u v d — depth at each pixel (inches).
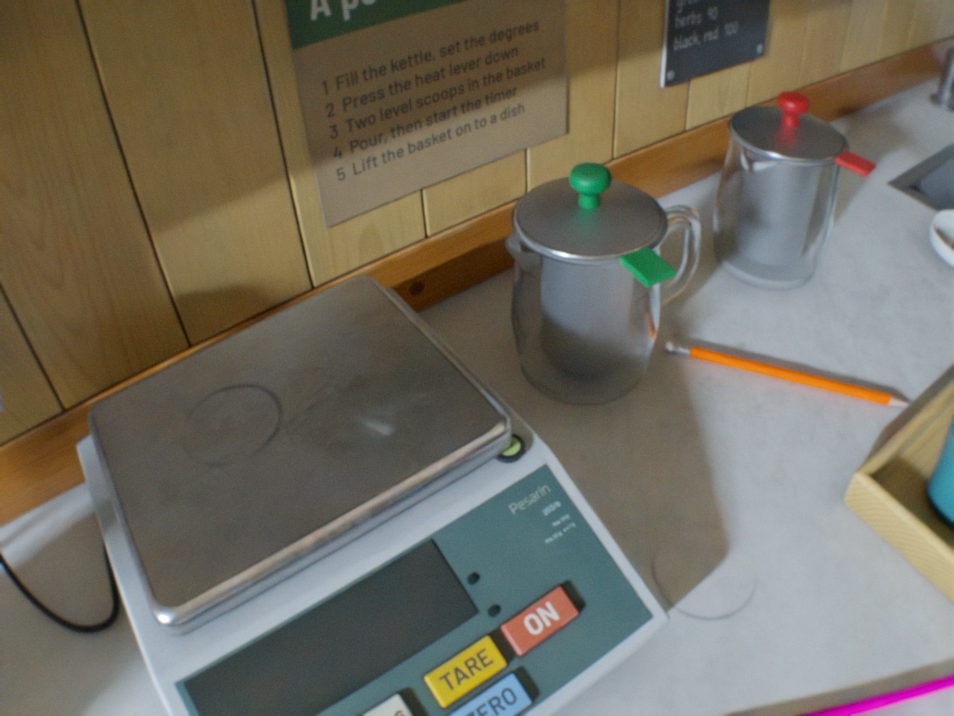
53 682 14.15
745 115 21.36
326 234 19.13
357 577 13.24
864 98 32.26
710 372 20.12
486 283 23.54
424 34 17.45
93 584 16.06
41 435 16.77
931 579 14.67
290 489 13.58
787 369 19.62
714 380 19.89
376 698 12.19
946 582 14.27
